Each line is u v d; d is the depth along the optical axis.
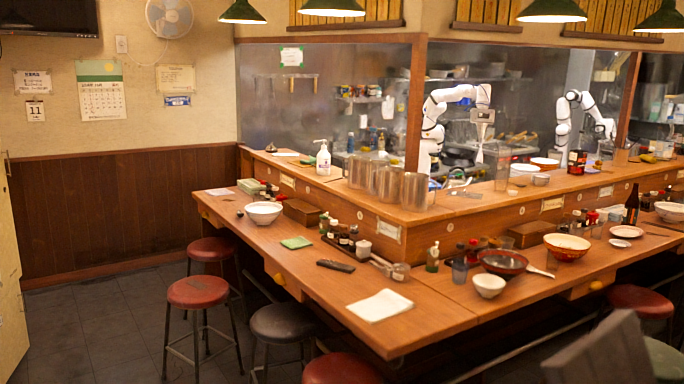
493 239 2.285
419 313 1.757
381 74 4.781
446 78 5.075
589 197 2.819
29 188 3.369
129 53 3.509
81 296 3.456
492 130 5.891
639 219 2.877
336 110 4.595
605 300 2.589
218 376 2.651
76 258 3.647
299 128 4.424
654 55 7.123
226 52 3.891
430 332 1.638
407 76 4.707
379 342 1.573
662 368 1.928
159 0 3.334
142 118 3.664
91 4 3.228
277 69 4.167
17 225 3.384
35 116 3.281
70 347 2.868
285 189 2.990
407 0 2.173
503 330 3.064
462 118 5.555
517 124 6.074
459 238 2.266
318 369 1.861
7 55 3.123
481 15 2.283
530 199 2.476
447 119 5.428
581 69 5.251
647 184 3.182
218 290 2.454
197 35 3.737
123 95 3.548
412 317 1.728
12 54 3.136
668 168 3.262
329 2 1.757
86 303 3.364
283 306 2.314
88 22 3.233
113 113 3.537
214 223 2.889
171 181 3.899
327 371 1.850
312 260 2.179
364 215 2.308
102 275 3.777
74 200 3.544
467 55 5.359
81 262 3.673
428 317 1.731
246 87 4.054
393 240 2.144
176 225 4.010
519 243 2.366
